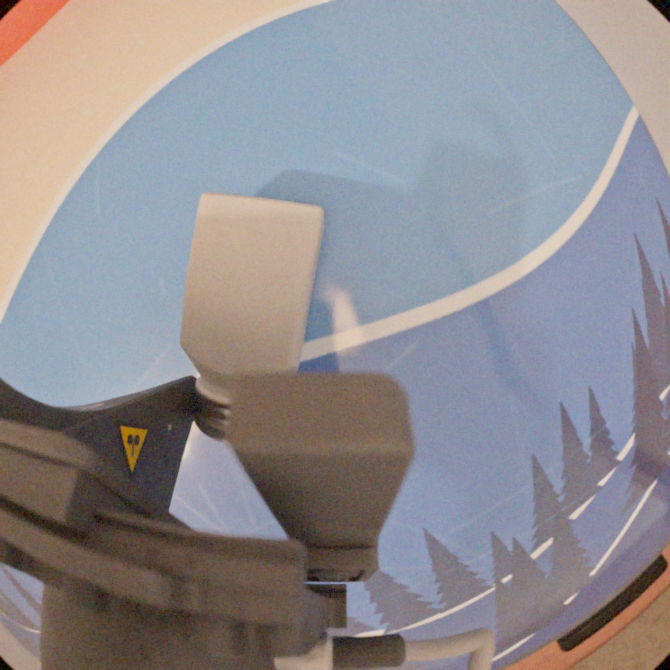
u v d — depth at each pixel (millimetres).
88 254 159
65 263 159
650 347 177
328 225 162
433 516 186
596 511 194
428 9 143
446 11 143
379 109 154
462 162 159
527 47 147
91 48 136
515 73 151
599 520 196
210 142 154
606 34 121
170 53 143
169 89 147
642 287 171
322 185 159
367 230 163
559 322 172
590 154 158
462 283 168
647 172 160
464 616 203
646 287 171
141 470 103
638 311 173
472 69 150
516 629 213
